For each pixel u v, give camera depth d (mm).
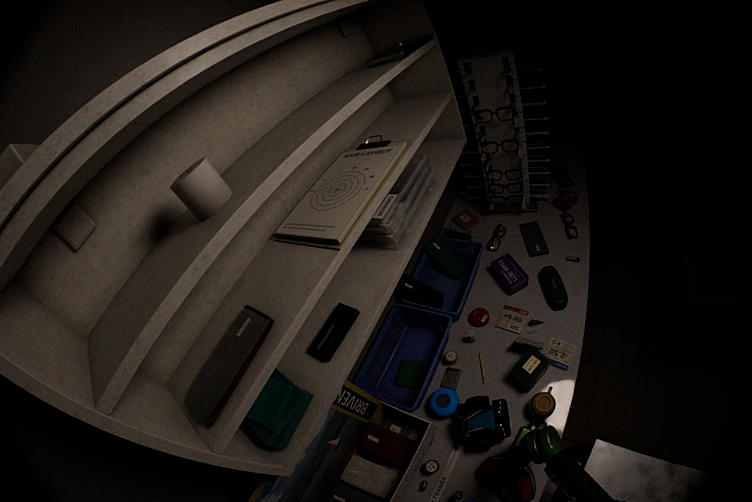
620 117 1638
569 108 1435
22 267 194
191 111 371
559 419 571
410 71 713
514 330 793
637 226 1567
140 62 286
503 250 1013
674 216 825
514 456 555
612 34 2396
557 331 732
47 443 193
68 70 201
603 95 1531
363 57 677
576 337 691
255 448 377
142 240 343
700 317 609
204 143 402
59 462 201
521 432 464
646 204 1624
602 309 1379
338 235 429
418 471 634
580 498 229
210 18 351
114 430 174
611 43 2505
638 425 879
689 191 832
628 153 2017
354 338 500
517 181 1018
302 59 525
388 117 728
